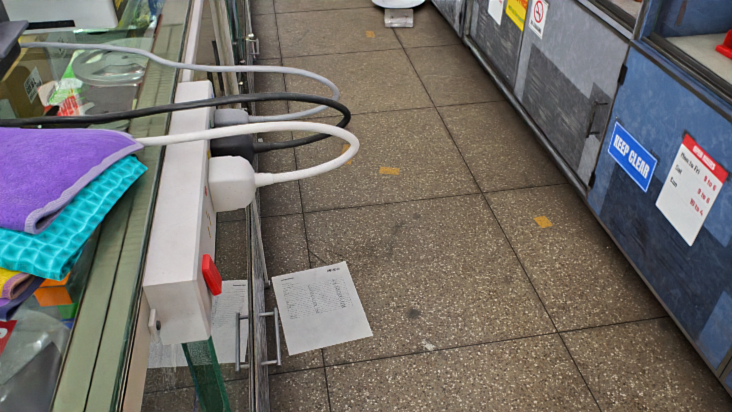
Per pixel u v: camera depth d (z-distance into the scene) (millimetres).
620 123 1559
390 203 1920
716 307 1276
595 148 1743
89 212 355
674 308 1420
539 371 1404
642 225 1512
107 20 598
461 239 1778
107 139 403
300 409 1328
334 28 3103
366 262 1703
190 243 368
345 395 1356
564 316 1537
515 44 2270
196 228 379
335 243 1768
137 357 313
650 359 1429
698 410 1319
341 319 1533
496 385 1374
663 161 1400
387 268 1683
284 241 1777
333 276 1656
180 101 514
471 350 1454
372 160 2119
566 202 1918
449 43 2937
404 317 1539
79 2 583
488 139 2225
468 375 1396
